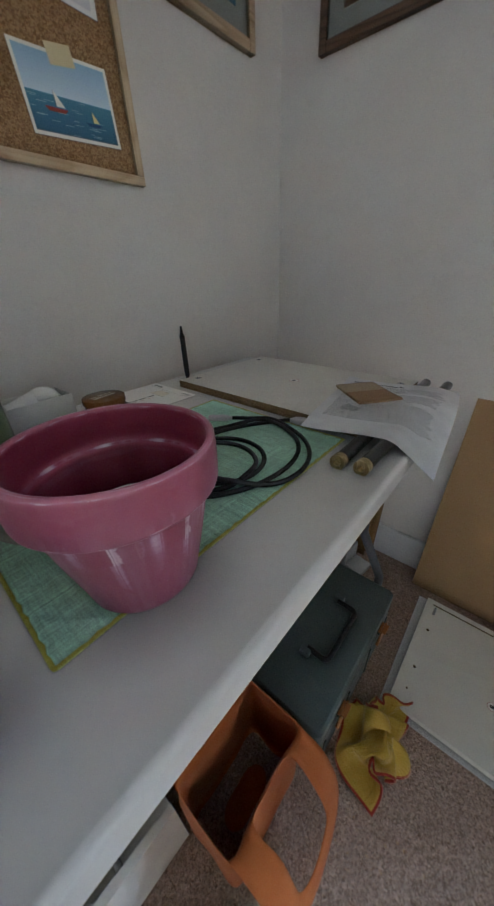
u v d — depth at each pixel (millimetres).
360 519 323
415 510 1045
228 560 275
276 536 298
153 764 161
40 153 498
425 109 657
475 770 663
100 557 180
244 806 628
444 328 789
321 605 804
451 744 688
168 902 534
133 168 603
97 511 153
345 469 398
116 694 188
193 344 848
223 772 670
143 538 172
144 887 524
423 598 1016
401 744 705
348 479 378
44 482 228
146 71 578
